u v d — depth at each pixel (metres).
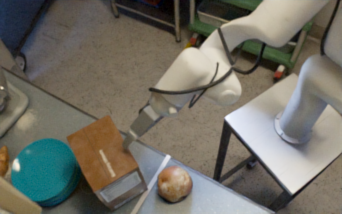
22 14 2.253
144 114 0.628
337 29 0.615
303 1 0.485
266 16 0.522
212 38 0.640
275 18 0.514
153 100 0.631
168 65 2.287
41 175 0.859
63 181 0.843
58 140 0.900
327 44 0.654
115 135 0.755
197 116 2.043
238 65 2.251
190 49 0.585
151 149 0.948
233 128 0.978
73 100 2.167
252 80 2.173
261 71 2.210
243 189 1.773
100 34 2.496
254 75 2.195
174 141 1.956
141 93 2.167
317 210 1.681
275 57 2.012
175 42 2.405
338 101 0.687
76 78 2.269
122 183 0.736
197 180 0.889
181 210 0.847
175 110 0.617
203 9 2.243
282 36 0.529
